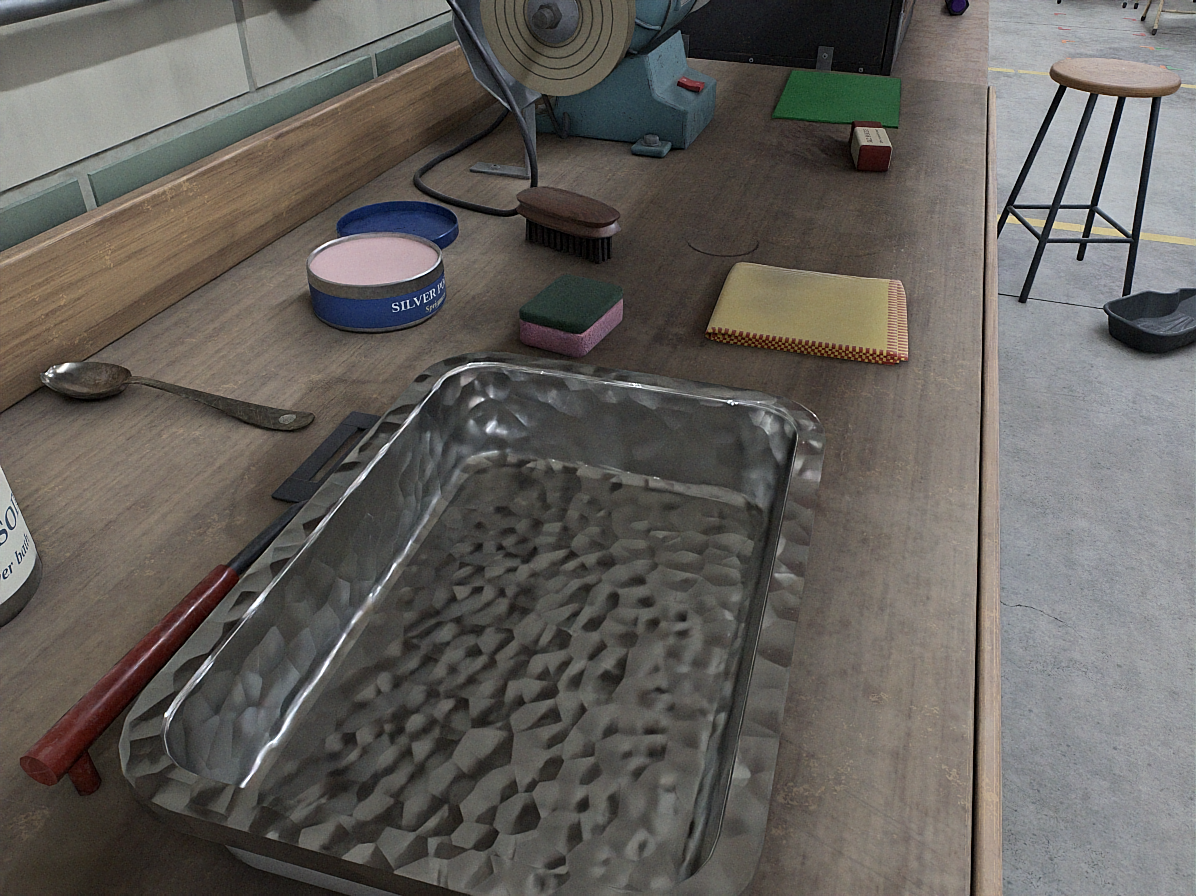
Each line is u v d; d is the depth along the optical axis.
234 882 0.362
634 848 0.371
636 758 0.405
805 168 1.049
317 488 0.558
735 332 0.714
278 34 0.846
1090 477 2.105
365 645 0.456
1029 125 4.313
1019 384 2.430
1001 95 4.731
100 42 0.669
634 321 0.745
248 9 0.804
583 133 1.120
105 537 0.525
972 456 0.600
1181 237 3.248
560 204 0.826
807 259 0.847
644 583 0.494
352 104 0.936
